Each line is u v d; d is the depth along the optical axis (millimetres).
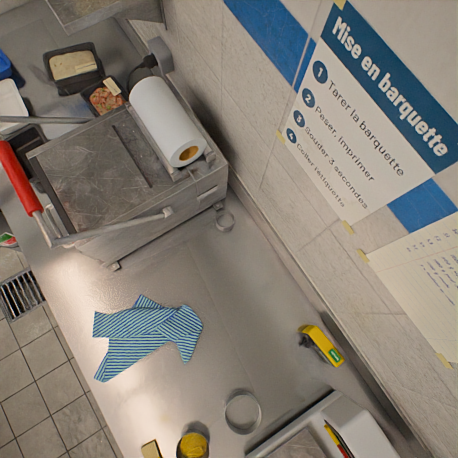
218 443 902
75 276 1013
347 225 573
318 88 441
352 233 572
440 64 283
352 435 721
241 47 566
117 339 963
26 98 1173
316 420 865
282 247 950
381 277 568
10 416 1708
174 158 760
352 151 450
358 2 320
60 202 800
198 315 989
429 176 357
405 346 634
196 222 1065
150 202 804
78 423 1705
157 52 924
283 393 938
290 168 655
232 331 979
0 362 1775
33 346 1799
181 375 945
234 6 516
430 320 507
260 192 904
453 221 362
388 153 392
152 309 974
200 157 838
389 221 465
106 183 815
